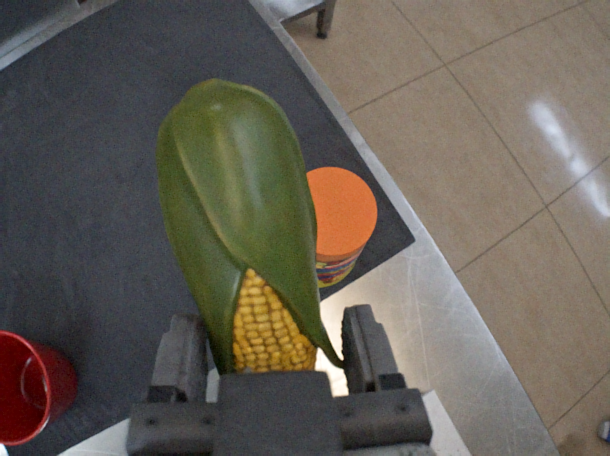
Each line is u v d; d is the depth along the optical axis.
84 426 0.400
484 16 1.676
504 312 1.414
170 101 0.479
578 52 1.679
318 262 0.348
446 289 0.452
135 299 0.431
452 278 0.455
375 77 1.571
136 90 0.480
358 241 0.327
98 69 0.484
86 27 0.497
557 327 1.412
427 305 0.448
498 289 1.429
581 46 1.689
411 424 0.136
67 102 0.473
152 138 0.468
